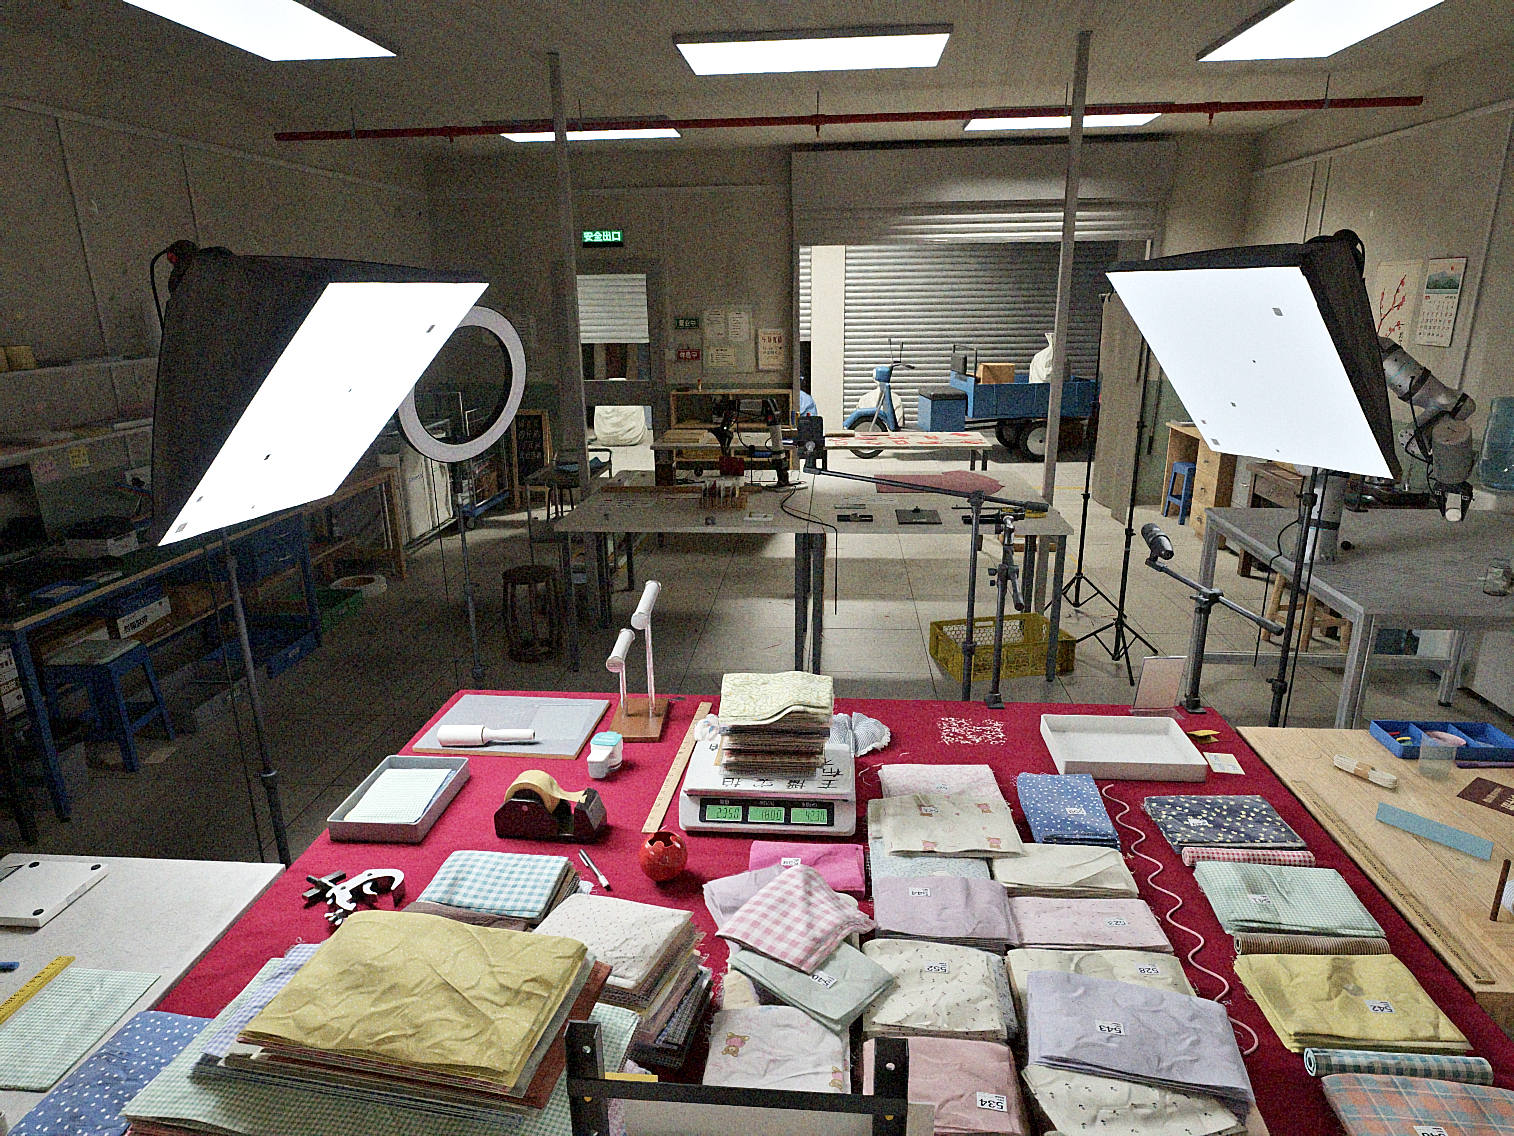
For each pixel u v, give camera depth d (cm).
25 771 333.3
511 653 473.7
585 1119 88.0
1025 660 442.7
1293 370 213.5
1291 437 234.8
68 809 332.4
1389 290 529.4
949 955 137.6
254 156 536.2
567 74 477.6
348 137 555.3
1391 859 173.4
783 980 131.3
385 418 214.5
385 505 615.2
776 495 489.2
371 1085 101.8
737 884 155.0
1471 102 462.4
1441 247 484.2
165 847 316.3
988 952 139.6
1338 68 491.0
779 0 361.1
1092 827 177.9
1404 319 515.1
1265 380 223.1
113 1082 120.3
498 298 783.9
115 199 436.2
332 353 173.8
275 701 429.4
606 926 133.0
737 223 749.9
